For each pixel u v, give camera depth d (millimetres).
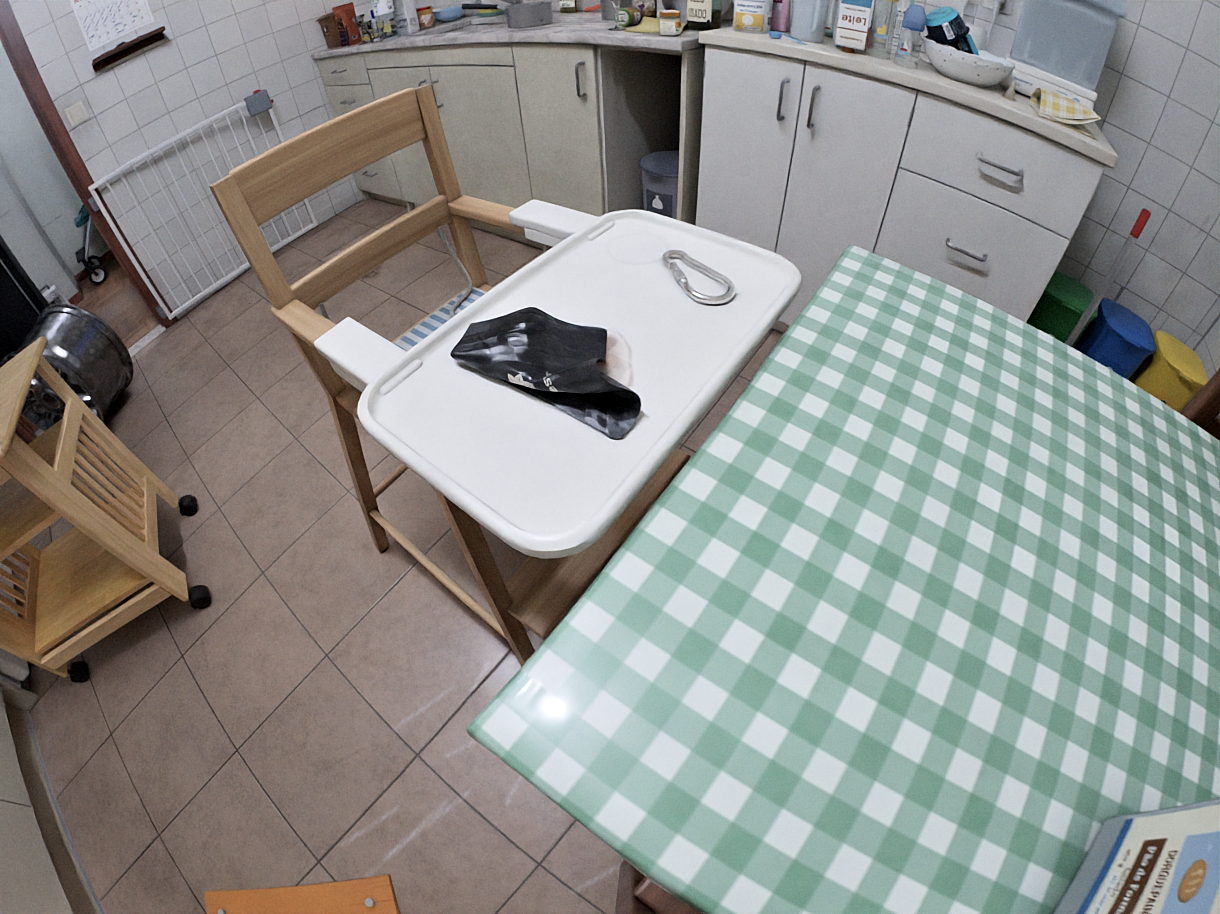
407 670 1022
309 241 2317
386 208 2451
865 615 320
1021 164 792
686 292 546
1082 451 387
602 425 437
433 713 963
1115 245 1040
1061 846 197
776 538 363
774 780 261
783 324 1604
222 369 1720
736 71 1069
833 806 246
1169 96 673
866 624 316
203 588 1102
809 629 319
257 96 1713
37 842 538
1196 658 244
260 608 1113
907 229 1081
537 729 290
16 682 853
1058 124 702
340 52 1747
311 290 655
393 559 1194
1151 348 937
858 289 550
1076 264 1170
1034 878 189
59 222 2297
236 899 671
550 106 1427
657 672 310
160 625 1073
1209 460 361
